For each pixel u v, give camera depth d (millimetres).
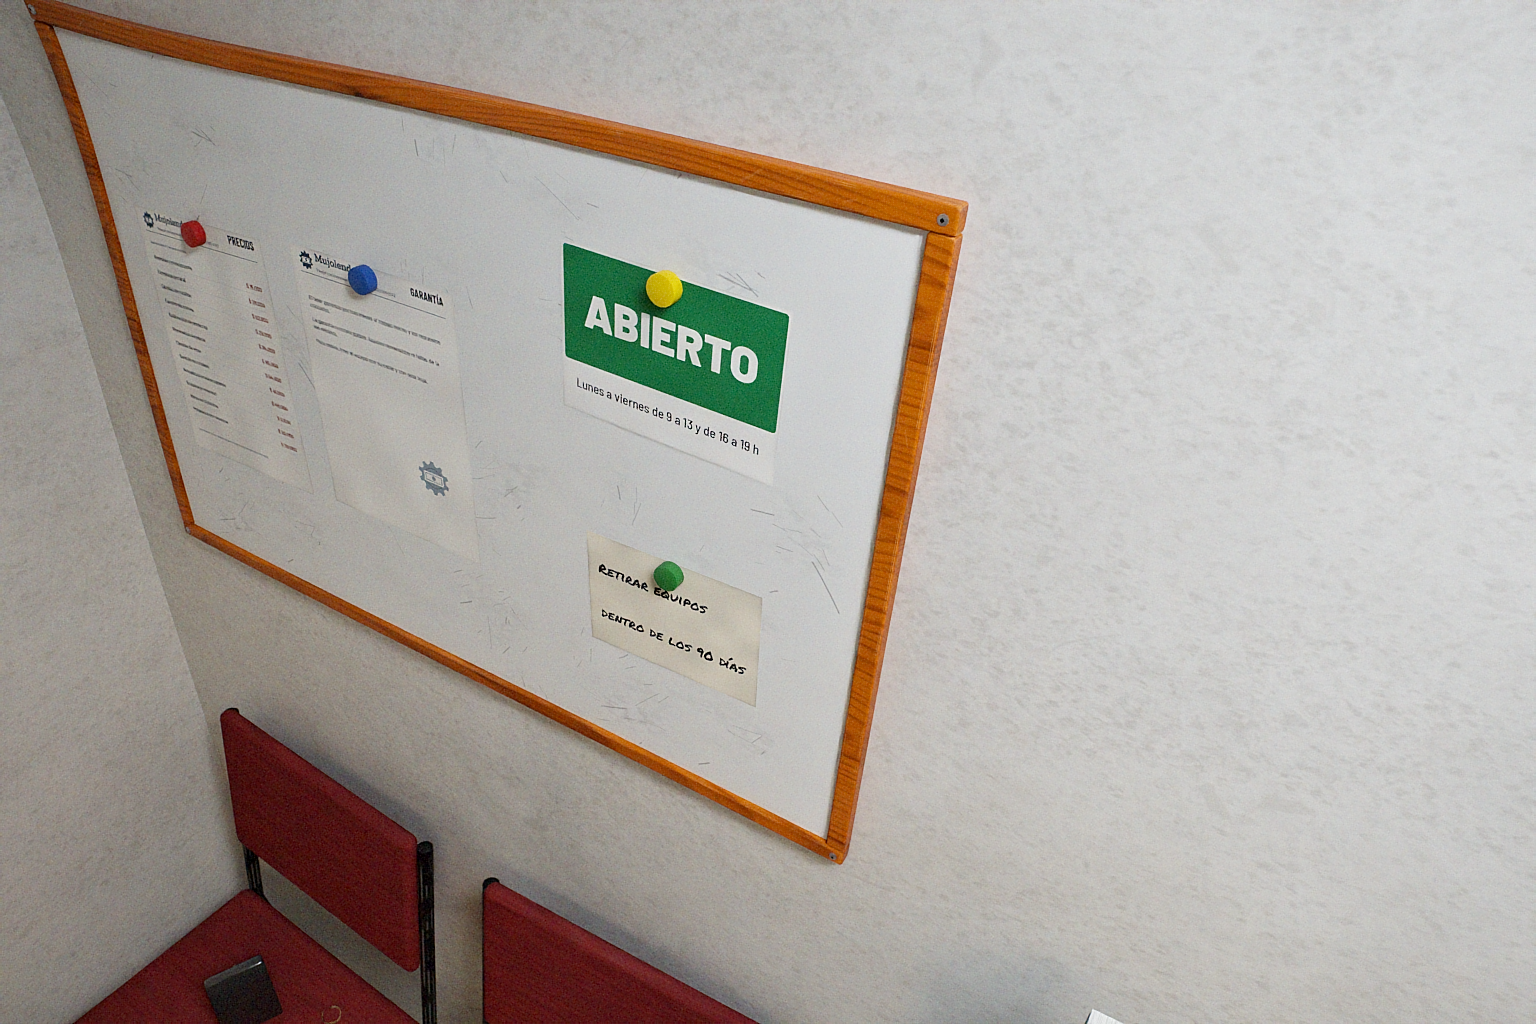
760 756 998
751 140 707
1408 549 617
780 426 796
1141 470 680
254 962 1446
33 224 1197
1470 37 491
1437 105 508
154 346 1198
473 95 789
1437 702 652
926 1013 1082
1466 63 496
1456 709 648
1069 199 621
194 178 1012
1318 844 747
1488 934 712
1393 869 725
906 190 660
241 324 1086
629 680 1045
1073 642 771
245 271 1040
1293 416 616
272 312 1049
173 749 1647
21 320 1221
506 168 810
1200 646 720
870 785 957
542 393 910
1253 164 562
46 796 1465
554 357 881
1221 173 573
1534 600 594
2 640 1332
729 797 1044
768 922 1146
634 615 991
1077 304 649
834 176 674
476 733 1268
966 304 686
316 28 854
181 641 1589
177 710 1630
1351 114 527
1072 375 673
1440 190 523
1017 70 601
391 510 1109
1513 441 561
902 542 793
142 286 1152
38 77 1083
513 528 1021
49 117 1108
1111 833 840
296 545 1246
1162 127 577
